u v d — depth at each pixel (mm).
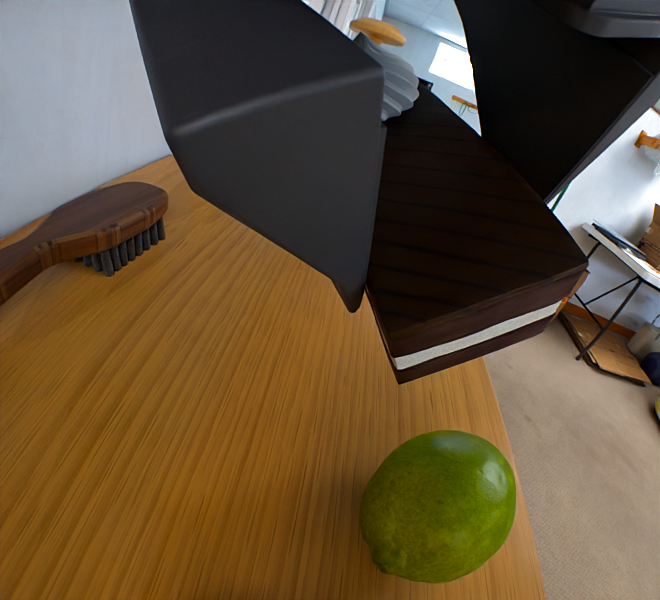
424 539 87
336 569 108
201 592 88
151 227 229
